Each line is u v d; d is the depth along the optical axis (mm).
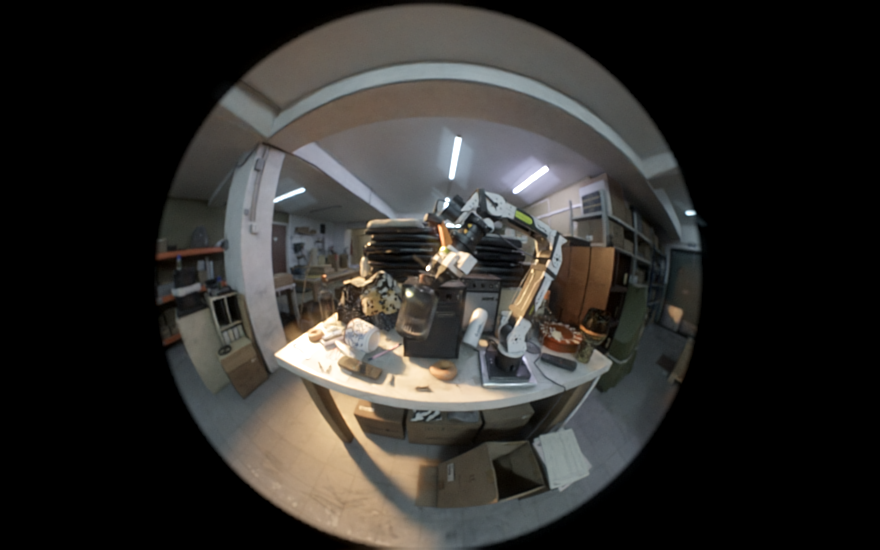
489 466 251
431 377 419
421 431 582
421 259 996
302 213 3411
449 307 468
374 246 1018
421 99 596
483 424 568
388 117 763
